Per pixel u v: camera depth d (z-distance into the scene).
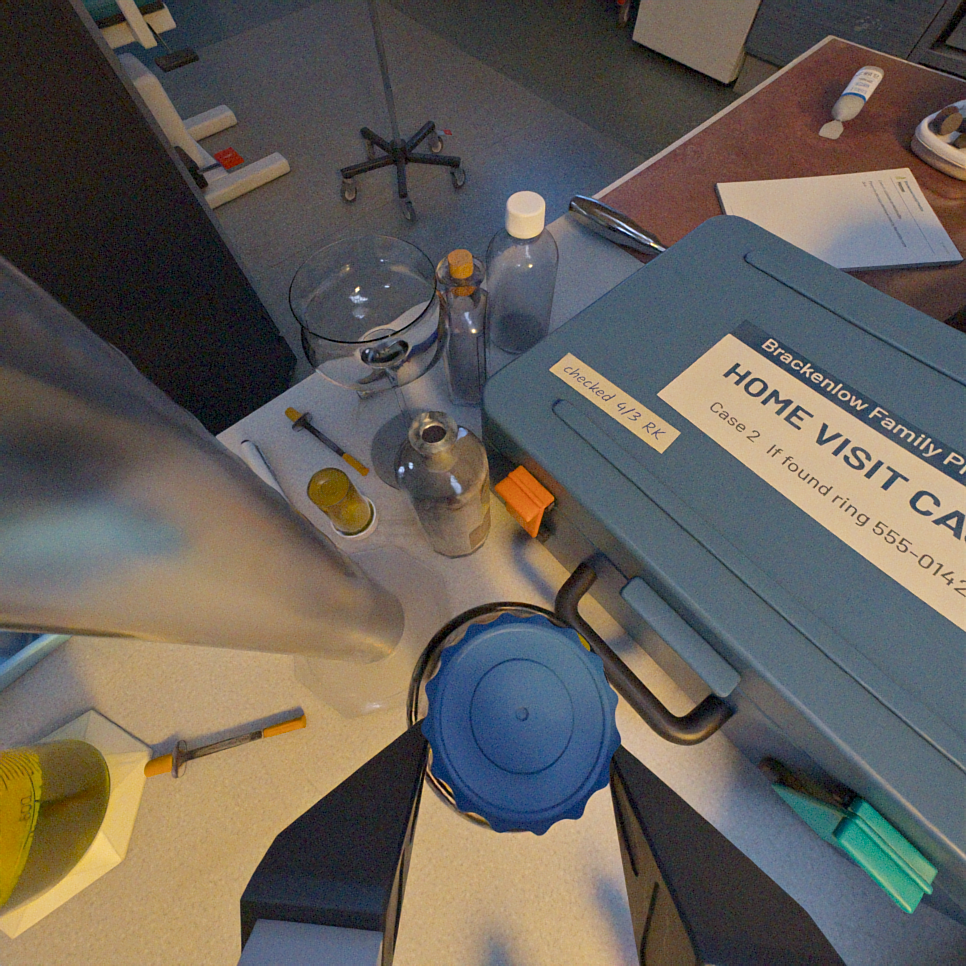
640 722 0.302
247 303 1.132
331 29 2.358
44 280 0.678
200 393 1.007
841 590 0.214
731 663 0.216
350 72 2.191
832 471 0.239
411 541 0.361
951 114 0.504
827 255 0.467
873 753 0.187
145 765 0.292
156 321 0.871
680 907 0.084
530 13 2.365
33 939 0.270
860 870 0.269
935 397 0.257
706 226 0.323
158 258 0.861
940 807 0.180
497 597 0.340
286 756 0.300
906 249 0.465
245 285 1.120
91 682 0.324
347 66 2.214
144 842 0.285
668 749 0.295
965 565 0.217
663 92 2.036
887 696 0.193
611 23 2.293
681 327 0.285
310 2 2.473
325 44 2.300
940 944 0.256
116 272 0.783
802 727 0.201
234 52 2.283
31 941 0.269
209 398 1.038
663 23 2.026
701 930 0.080
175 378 0.932
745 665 0.206
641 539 0.228
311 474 0.389
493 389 0.269
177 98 2.125
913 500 0.231
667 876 0.090
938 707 0.193
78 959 0.265
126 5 1.301
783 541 0.225
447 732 0.115
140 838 0.286
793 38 1.739
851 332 0.278
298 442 0.402
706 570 0.220
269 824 0.285
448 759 0.112
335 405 0.418
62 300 0.704
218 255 1.014
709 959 0.076
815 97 0.589
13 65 0.630
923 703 0.194
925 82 0.588
